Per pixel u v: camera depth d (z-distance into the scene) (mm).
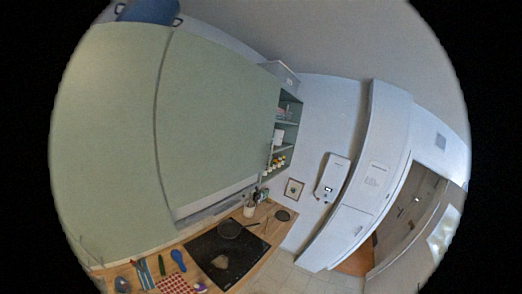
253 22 407
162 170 266
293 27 403
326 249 981
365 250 1251
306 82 1051
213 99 338
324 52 562
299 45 575
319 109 1037
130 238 165
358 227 759
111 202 129
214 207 530
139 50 107
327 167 989
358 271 870
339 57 546
